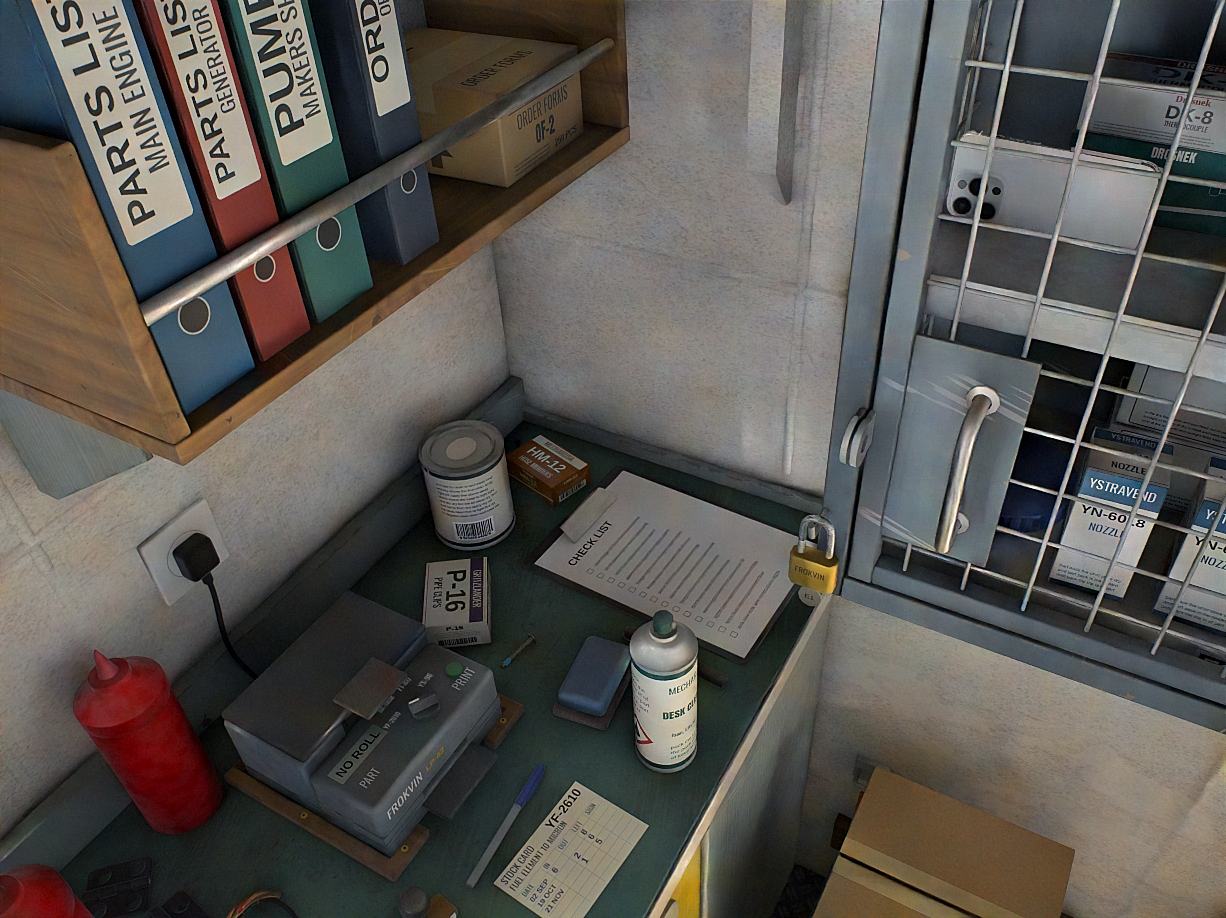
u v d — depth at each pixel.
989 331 1.019
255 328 0.693
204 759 0.963
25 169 0.530
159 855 0.954
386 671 0.969
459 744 1.003
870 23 0.909
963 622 0.835
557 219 1.237
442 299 1.256
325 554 1.170
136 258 0.595
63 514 0.864
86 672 0.936
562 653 1.127
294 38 0.649
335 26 0.700
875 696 1.467
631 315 1.268
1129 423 0.878
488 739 1.025
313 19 0.707
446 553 1.262
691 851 0.956
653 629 0.903
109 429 0.672
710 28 0.989
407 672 1.008
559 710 1.052
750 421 1.272
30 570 0.852
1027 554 0.871
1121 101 0.730
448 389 1.326
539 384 1.437
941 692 1.389
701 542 1.250
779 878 1.745
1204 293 0.689
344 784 0.910
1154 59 0.760
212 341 0.664
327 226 0.726
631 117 1.096
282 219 0.695
